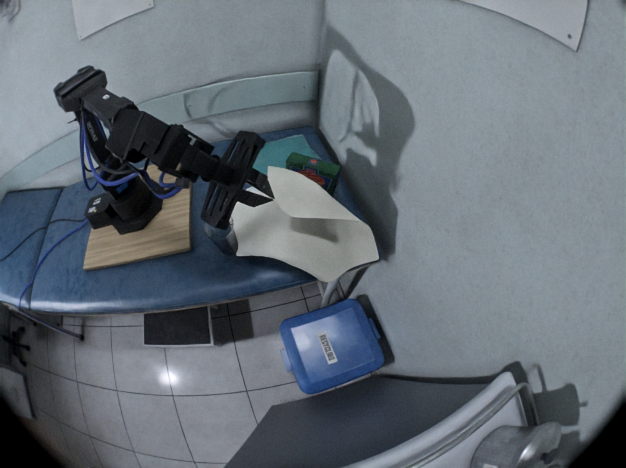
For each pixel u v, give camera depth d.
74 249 0.451
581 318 0.100
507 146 0.207
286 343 0.621
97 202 0.495
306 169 0.539
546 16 0.086
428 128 0.342
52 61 0.294
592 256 0.102
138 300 0.405
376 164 0.543
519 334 0.193
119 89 0.527
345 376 0.551
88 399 0.448
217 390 0.748
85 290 0.379
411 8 0.271
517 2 0.109
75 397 0.401
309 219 0.458
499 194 0.234
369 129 0.535
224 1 0.468
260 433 0.331
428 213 0.391
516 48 0.146
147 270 0.459
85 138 0.232
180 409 0.634
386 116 0.452
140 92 0.575
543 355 0.141
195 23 0.489
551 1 0.068
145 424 0.506
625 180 0.059
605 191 0.086
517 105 0.177
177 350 0.847
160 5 0.395
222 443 0.552
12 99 0.231
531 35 0.119
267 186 0.369
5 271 0.234
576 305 0.113
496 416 0.126
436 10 0.229
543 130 0.152
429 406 0.247
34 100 0.325
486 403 0.145
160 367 0.763
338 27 0.526
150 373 0.725
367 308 0.788
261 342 0.941
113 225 0.501
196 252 0.508
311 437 0.273
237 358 0.873
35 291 0.304
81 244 0.468
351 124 0.623
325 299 0.852
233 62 0.635
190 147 0.263
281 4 0.529
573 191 0.128
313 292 1.131
